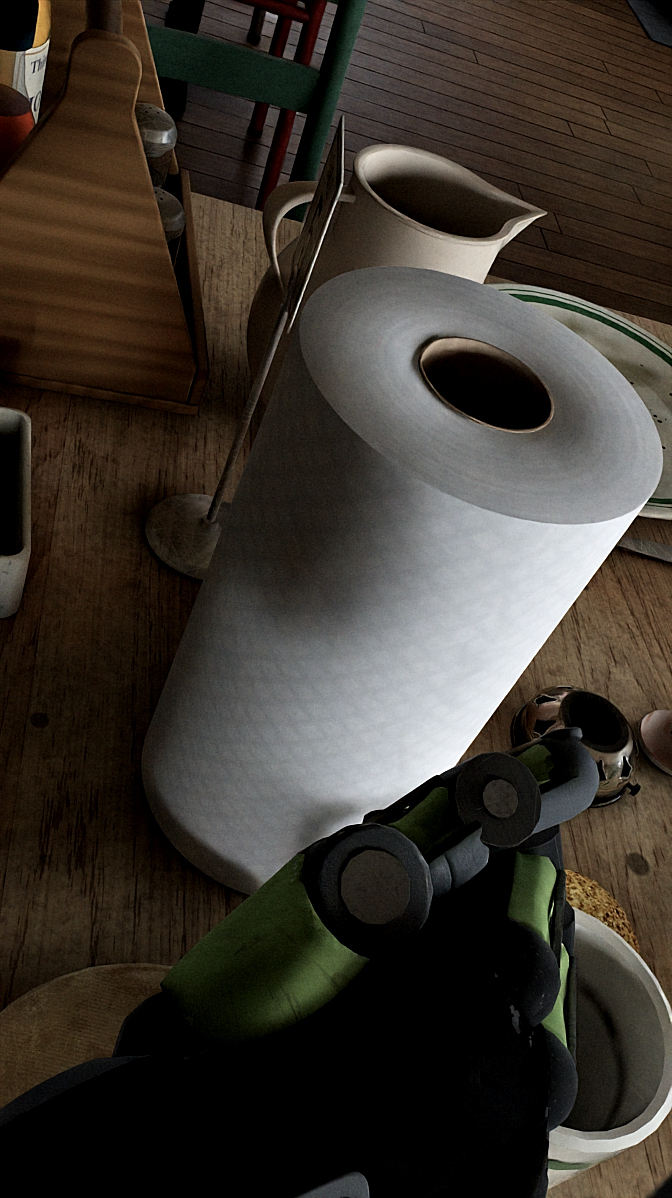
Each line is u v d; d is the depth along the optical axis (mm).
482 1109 183
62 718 493
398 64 3242
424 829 206
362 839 197
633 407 374
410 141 2908
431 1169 179
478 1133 183
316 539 340
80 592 544
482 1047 183
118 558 568
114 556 568
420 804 212
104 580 555
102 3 537
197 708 423
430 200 626
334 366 331
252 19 2969
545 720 561
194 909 454
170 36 1216
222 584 392
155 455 629
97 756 487
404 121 2982
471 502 309
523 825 210
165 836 472
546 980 193
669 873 552
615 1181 438
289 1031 176
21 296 586
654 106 3779
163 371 635
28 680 501
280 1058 172
